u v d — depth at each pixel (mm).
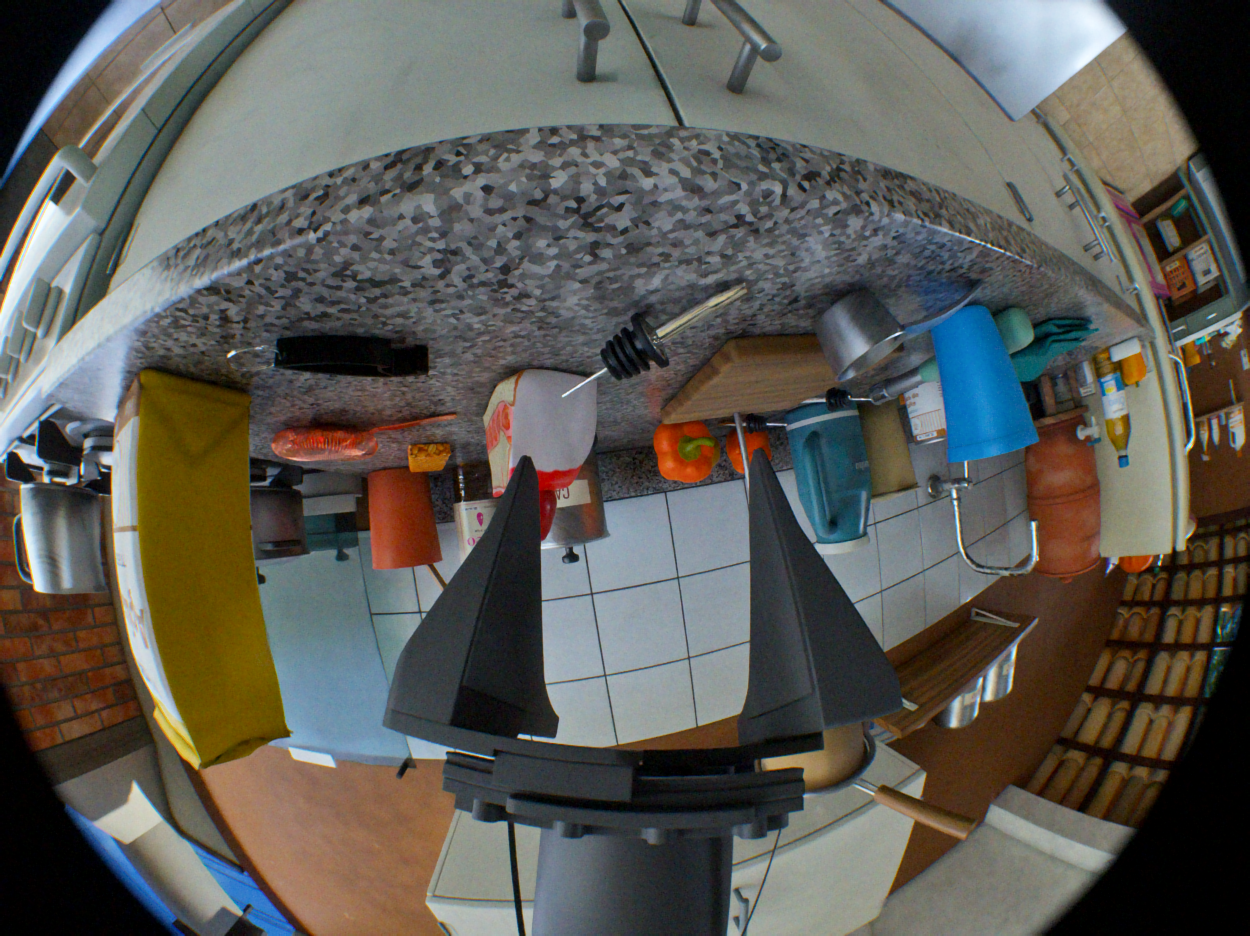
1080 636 760
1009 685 515
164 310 75
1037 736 658
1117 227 333
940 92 228
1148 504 355
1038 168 260
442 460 403
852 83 184
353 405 222
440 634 83
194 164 120
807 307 185
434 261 110
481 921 243
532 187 90
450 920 236
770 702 91
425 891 453
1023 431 158
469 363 197
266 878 335
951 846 549
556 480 246
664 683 617
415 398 235
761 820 53
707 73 159
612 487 655
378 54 145
